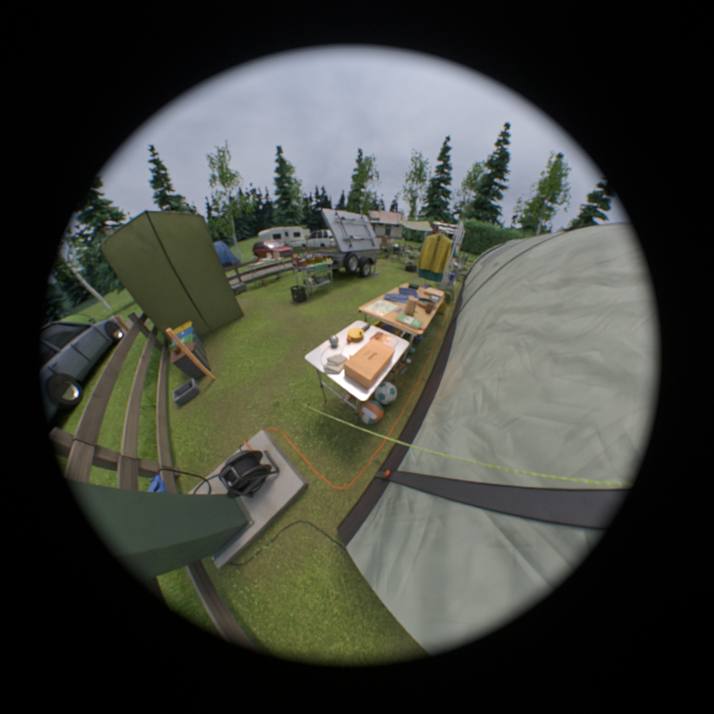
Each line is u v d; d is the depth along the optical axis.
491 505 0.167
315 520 0.678
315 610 0.300
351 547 0.345
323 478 0.872
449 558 0.141
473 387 0.527
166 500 0.271
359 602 0.340
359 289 3.594
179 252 1.308
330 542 0.587
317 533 0.622
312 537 0.602
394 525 0.309
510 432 0.248
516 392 0.305
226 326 2.360
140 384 0.827
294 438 1.079
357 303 2.934
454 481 0.281
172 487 0.563
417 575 0.146
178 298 1.563
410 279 4.636
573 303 0.258
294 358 1.754
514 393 0.310
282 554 0.511
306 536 0.604
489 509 0.163
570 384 0.175
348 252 3.603
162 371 1.294
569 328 0.240
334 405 1.314
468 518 0.182
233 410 1.211
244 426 1.111
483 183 7.259
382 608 0.310
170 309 1.527
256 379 1.502
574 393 0.158
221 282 2.003
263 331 2.197
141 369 0.925
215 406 1.212
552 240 0.625
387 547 0.253
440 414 0.632
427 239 1.629
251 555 0.474
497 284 0.987
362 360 0.770
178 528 0.231
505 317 0.623
